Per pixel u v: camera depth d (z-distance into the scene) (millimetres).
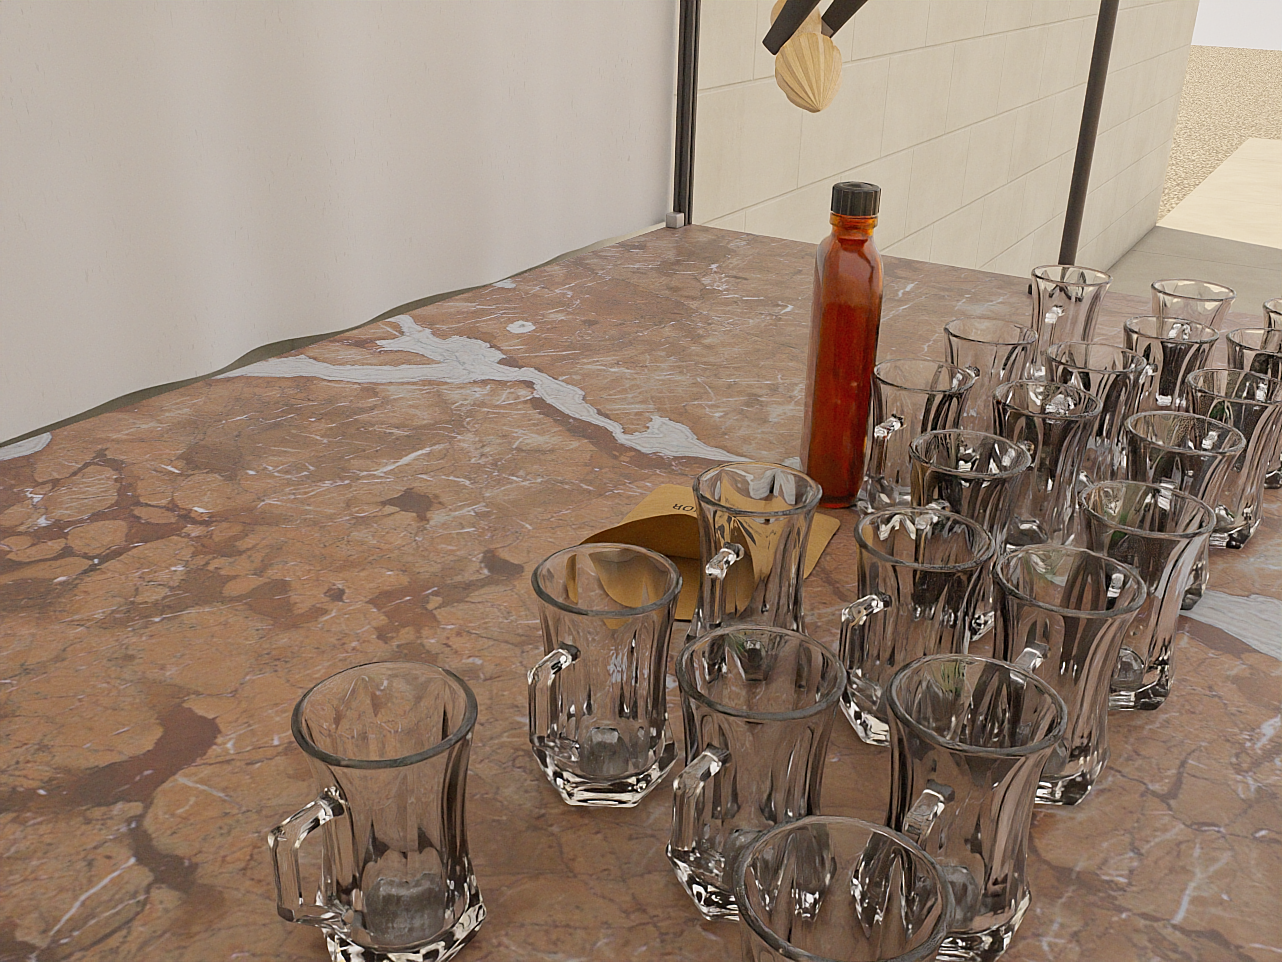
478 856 530
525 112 1357
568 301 1307
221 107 1041
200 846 532
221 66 1031
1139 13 4412
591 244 1678
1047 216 3922
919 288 1389
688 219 1653
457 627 701
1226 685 666
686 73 1568
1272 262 5240
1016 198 3543
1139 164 5111
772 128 2074
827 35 965
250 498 849
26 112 892
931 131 2773
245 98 1059
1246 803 575
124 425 963
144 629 691
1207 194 6595
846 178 2406
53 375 955
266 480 876
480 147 1297
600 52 1467
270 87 1070
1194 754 609
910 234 2813
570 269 1428
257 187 1095
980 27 2901
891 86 2498
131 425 963
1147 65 4764
